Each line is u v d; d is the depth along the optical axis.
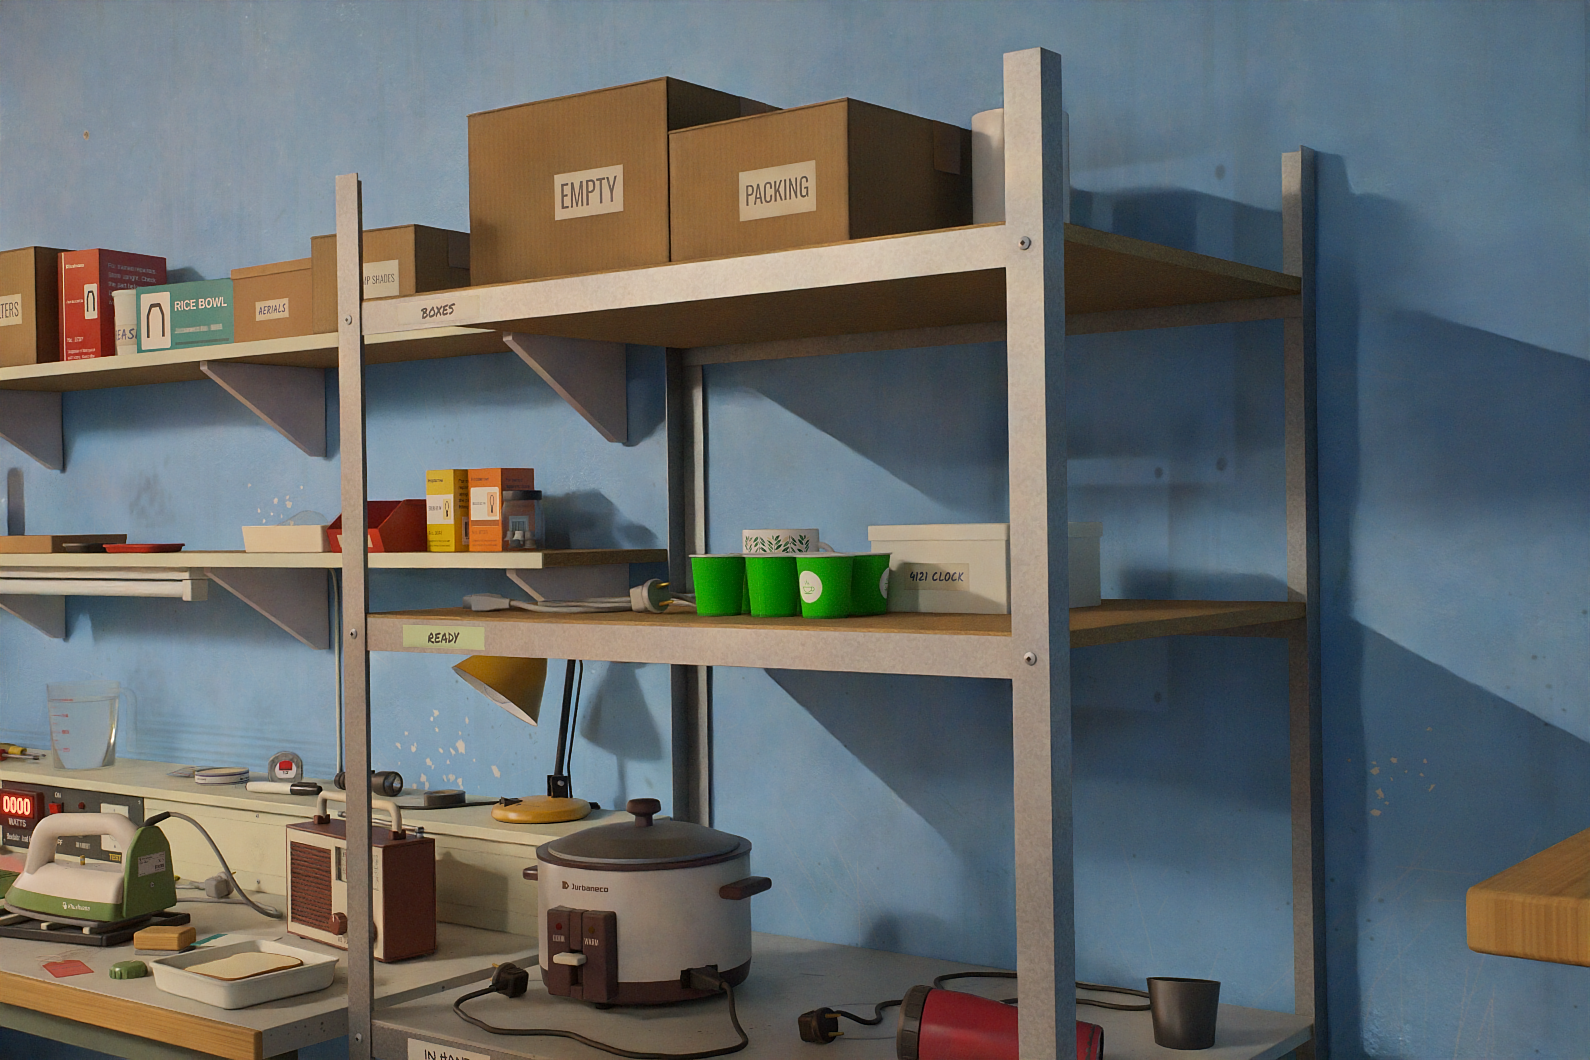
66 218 3.495
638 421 2.660
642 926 2.098
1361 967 2.044
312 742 3.093
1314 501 2.051
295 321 2.794
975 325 2.313
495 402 2.830
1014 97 1.601
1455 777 1.982
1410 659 2.008
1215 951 2.145
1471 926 0.401
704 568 1.943
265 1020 2.119
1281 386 2.090
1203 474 2.147
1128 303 2.124
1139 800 2.199
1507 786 1.950
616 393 2.652
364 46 2.997
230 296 2.904
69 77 3.483
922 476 2.375
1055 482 1.598
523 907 2.525
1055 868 1.590
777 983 2.244
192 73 3.263
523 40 2.786
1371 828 2.036
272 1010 2.162
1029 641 1.598
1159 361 2.178
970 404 2.331
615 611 2.065
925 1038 1.840
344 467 2.124
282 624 2.992
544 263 2.122
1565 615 1.914
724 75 2.559
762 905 2.536
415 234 2.604
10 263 3.209
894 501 2.400
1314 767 2.042
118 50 3.391
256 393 2.954
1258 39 2.103
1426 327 1.994
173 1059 2.225
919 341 2.362
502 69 2.813
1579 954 0.388
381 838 2.418
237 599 3.207
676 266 1.831
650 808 2.203
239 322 2.881
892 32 2.395
